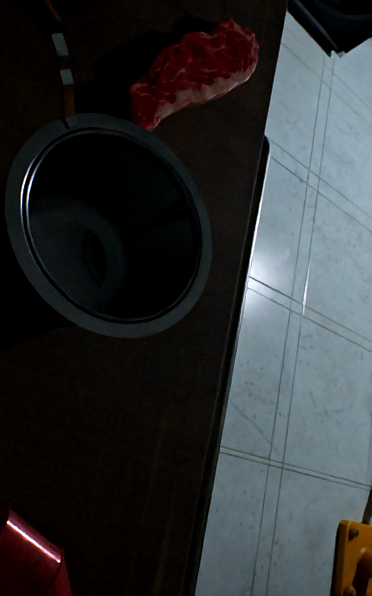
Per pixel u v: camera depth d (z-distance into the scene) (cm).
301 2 184.1
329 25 189.6
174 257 22.4
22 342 21.9
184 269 21.6
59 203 23.8
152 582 23.9
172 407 26.2
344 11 183.2
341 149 194.3
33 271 16.3
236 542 131.3
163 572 24.3
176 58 29.1
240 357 143.0
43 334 22.5
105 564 22.6
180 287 21.1
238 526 132.6
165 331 26.8
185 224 22.0
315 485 153.8
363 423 174.2
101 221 25.0
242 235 31.7
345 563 151.7
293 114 178.4
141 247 24.5
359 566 154.6
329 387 165.8
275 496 142.6
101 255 25.1
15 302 22.0
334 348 170.9
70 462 22.4
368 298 189.0
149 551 24.1
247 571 132.0
